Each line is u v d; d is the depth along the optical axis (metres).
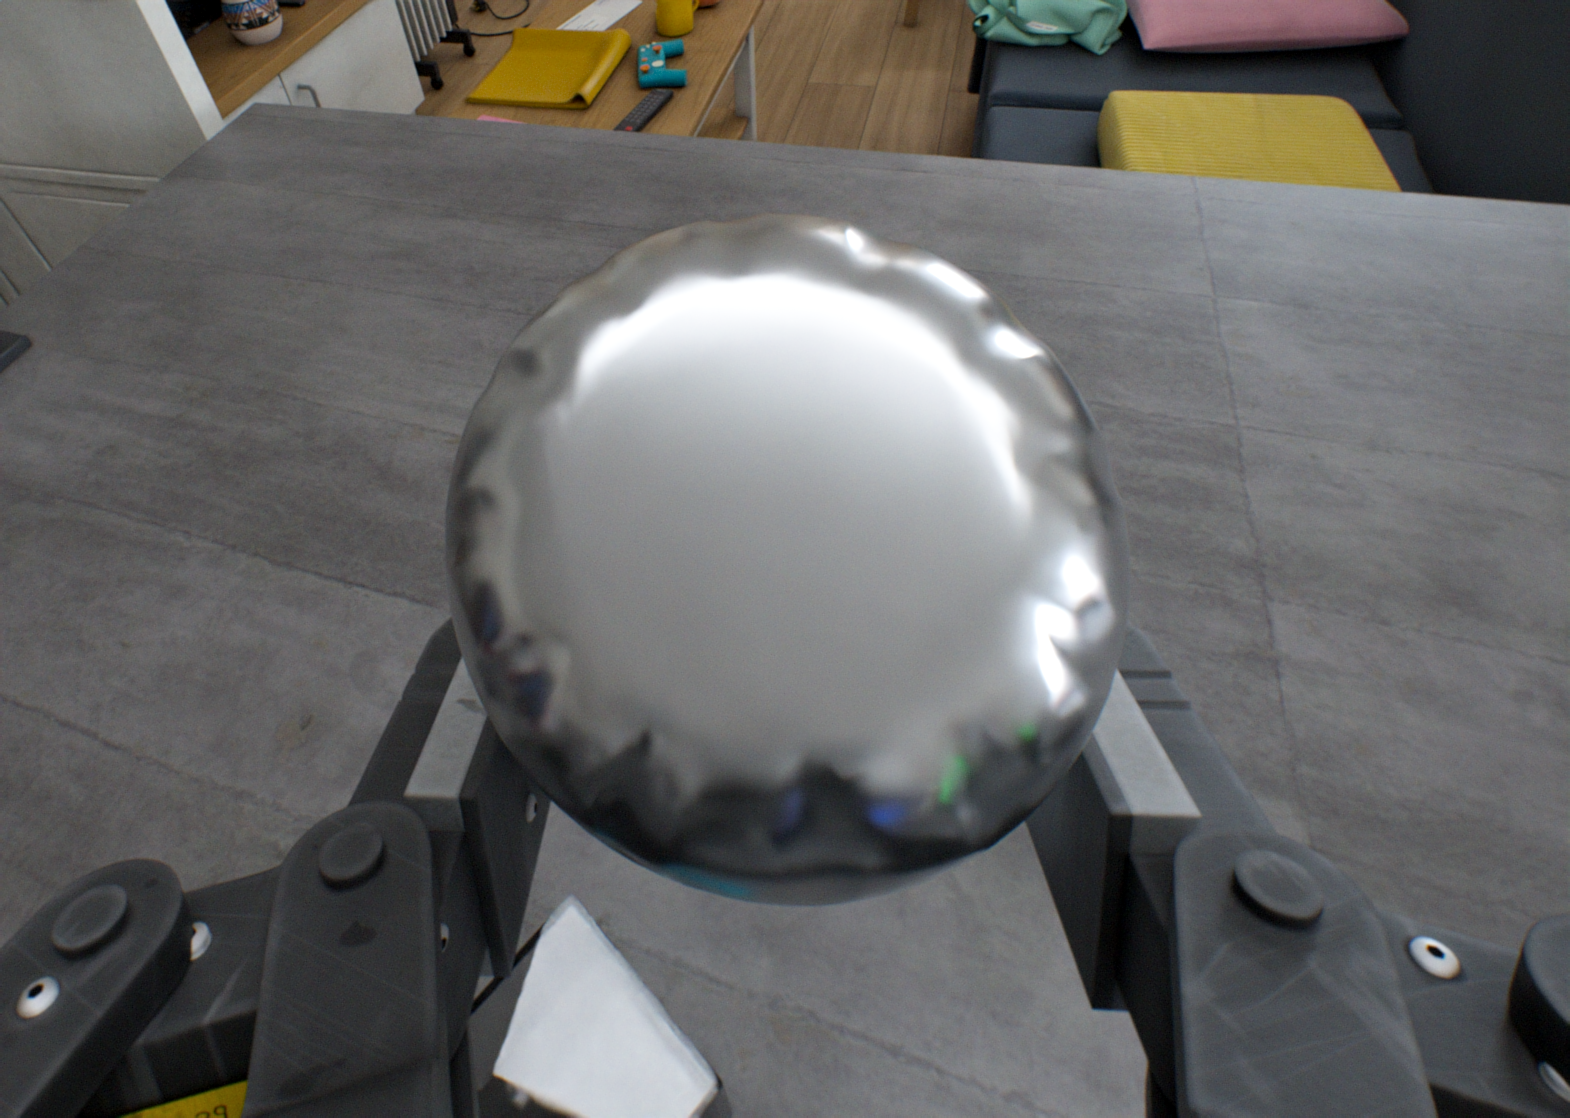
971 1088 0.336
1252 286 0.624
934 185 0.756
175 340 0.725
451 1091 0.072
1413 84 1.381
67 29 1.018
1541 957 0.056
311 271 0.773
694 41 1.867
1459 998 0.059
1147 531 0.496
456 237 0.784
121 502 0.604
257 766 0.460
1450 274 0.610
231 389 0.674
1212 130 1.250
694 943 0.381
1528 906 0.356
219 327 0.731
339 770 0.453
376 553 0.548
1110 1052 0.339
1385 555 0.470
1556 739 0.398
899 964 0.367
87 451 0.644
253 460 0.617
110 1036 0.062
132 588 0.551
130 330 0.742
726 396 0.051
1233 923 0.060
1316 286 0.617
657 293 0.055
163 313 0.754
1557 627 0.433
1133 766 0.074
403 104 2.511
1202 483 0.514
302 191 0.873
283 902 0.068
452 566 0.054
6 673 0.517
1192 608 0.461
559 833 0.419
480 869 0.080
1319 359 0.570
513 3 3.188
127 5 0.965
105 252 0.835
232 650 0.511
